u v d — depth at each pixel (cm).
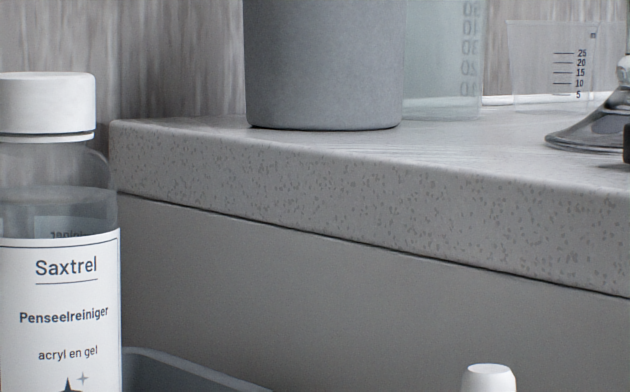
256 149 54.6
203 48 67.4
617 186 41.9
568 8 81.1
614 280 41.4
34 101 45.6
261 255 54.8
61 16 63.0
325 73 57.8
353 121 58.3
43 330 45.7
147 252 61.2
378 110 58.9
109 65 64.6
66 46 63.3
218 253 57.0
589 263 42.1
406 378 48.8
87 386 46.5
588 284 42.3
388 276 49.2
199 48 67.3
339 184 50.9
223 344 57.2
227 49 68.2
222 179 56.5
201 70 67.5
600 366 42.0
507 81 78.8
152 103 66.1
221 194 56.6
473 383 32.6
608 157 49.7
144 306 61.7
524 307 44.3
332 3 57.4
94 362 46.6
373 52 58.3
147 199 61.1
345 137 55.9
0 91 45.8
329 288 51.7
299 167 52.6
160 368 55.4
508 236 44.7
